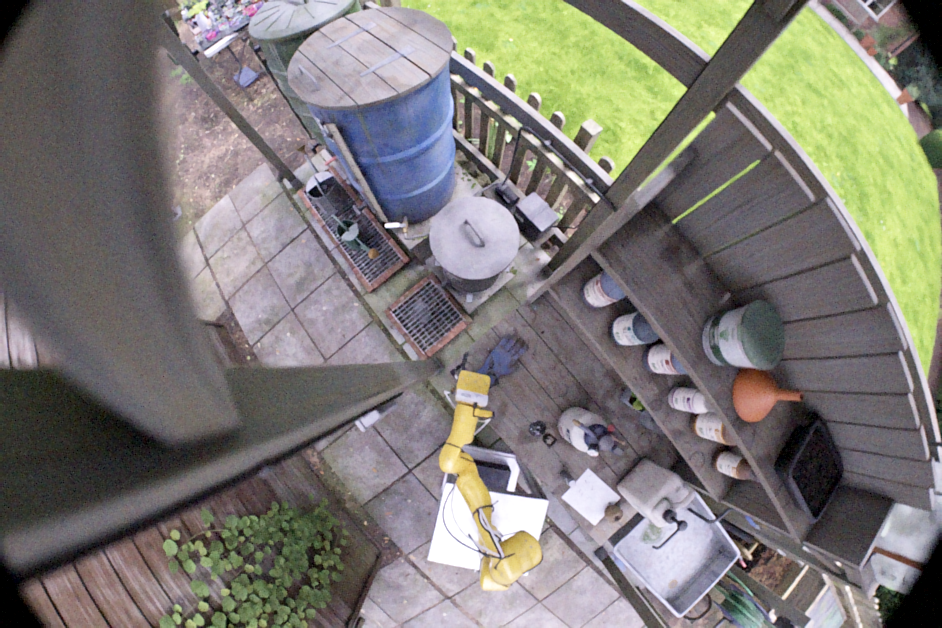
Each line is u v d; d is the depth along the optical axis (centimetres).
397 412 189.2
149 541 61.5
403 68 79.0
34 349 56.6
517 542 55.3
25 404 5.3
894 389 24.1
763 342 38.6
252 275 208.4
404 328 195.0
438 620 158.0
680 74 53.2
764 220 36.2
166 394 8.1
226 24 168.4
